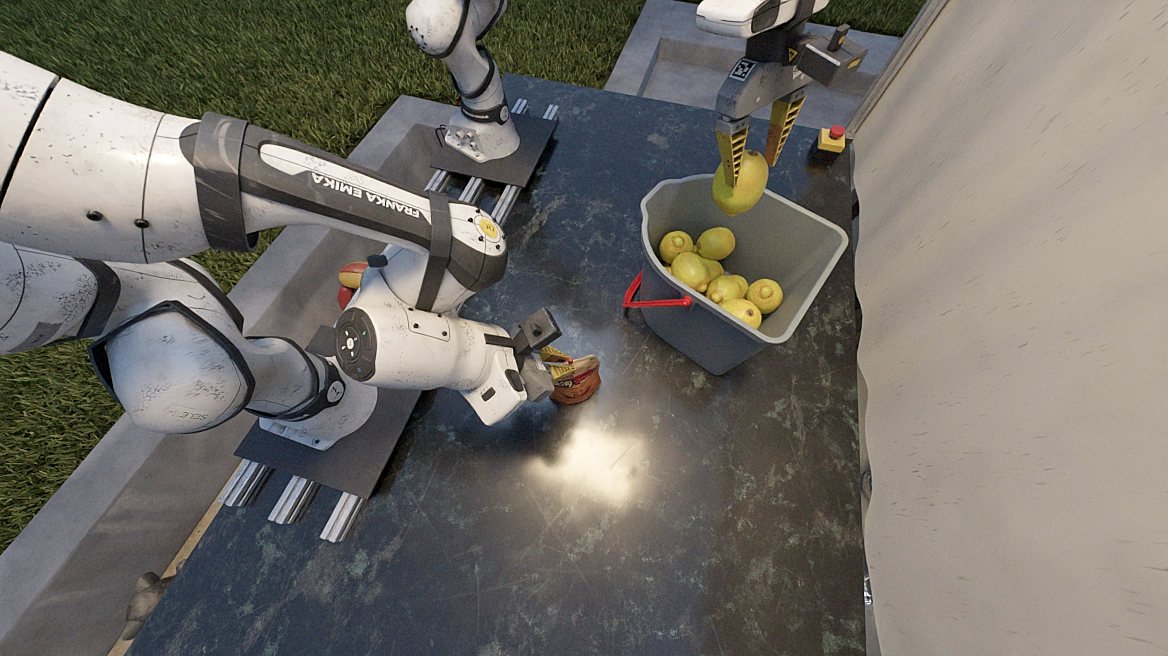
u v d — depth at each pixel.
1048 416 0.462
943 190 0.721
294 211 0.278
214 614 0.636
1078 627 0.381
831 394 0.818
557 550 0.683
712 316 0.650
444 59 0.824
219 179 0.244
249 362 0.472
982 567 0.480
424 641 0.623
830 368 0.845
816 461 0.756
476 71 0.877
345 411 0.700
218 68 2.163
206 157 0.239
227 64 2.146
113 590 1.239
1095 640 0.368
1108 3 0.504
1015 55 0.647
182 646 0.617
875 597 0.649
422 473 0.739
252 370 0.474
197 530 1.434
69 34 2.325
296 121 1.974
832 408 0.804
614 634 0.630
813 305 0.918
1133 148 0.437
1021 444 0.486
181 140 0.241
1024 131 0.581
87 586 1.170
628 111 1.242
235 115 1.910
